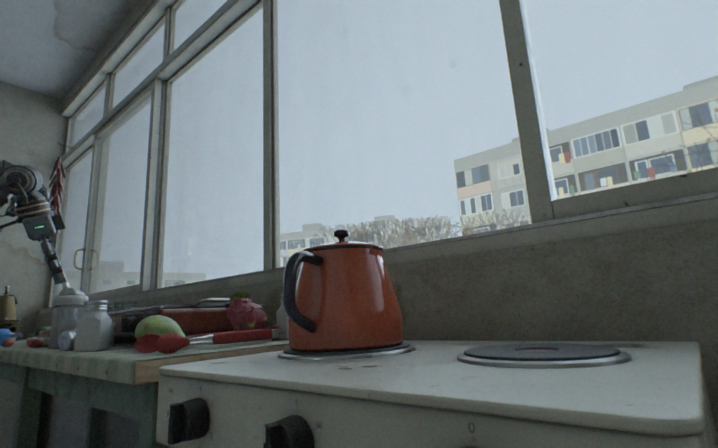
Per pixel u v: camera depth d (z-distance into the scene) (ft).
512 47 2.419
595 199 2.027
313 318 1.677
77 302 3.117
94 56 8.155
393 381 1.013
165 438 1.533
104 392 2.168
